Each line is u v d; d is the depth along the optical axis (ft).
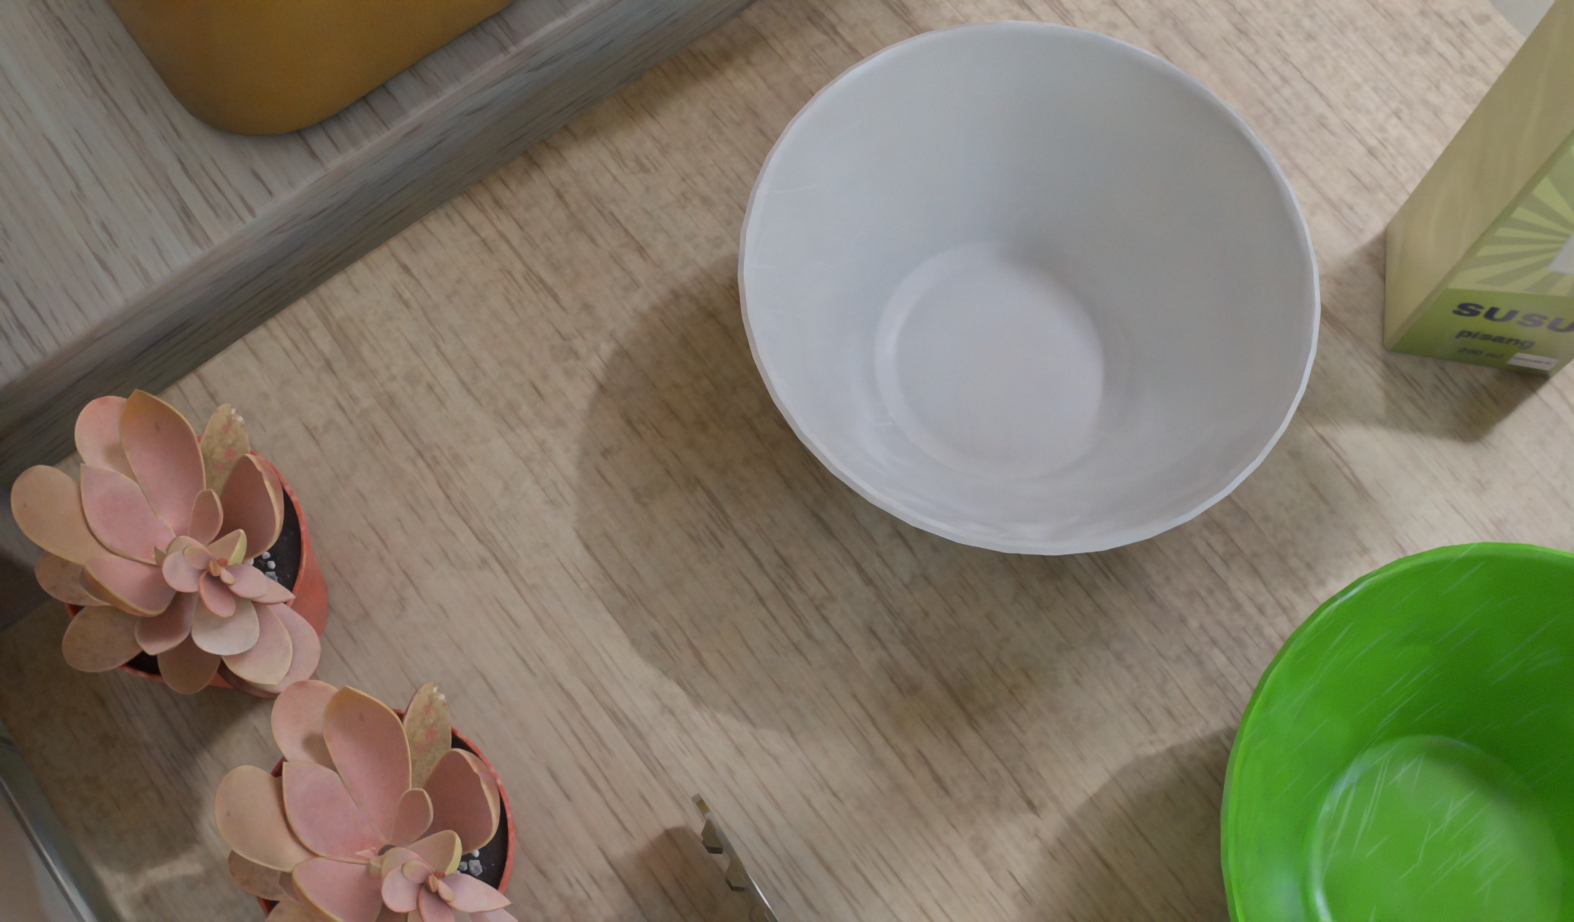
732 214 1.424
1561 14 1.077
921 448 1.327
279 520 1.098
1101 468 1.289
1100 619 1.316
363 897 1.030
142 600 1.073
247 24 1.205
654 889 1.246
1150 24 1.490
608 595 1.318
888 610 1.316
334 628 1.307
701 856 1.254
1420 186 1.342
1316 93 1.470
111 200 1.351
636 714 1.288
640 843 1.257
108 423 1.126
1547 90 1.089
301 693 1.065
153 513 1.127
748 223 1.201
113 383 1.431
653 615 1.313
